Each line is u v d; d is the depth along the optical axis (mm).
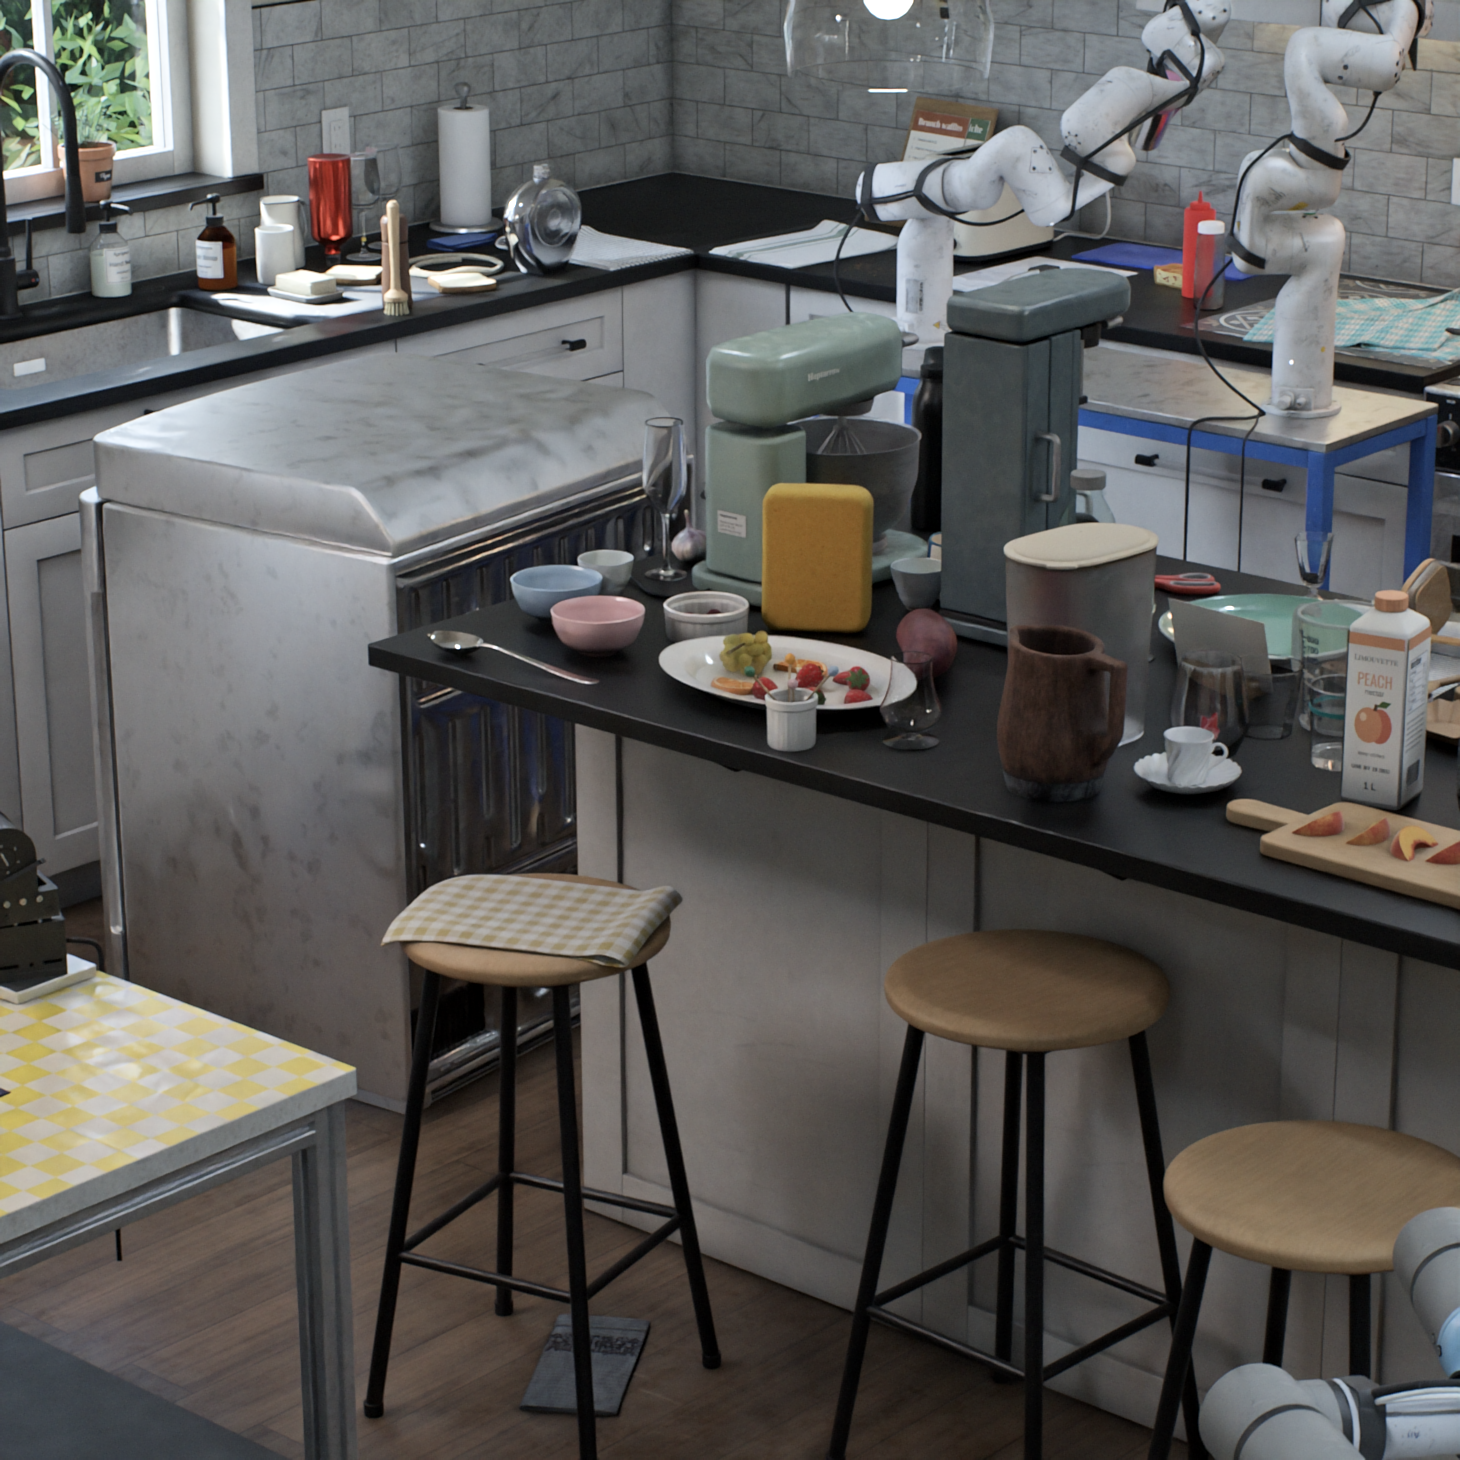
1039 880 4749
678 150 8143
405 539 5470
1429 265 6982
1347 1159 4056
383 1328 4844
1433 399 6308
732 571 5080
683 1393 4935
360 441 5731
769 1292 5204
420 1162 5609
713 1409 4894
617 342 7247
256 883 5776
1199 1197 3965
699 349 7416
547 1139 5682
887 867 4903
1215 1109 4650
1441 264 6965
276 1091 4091
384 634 5487
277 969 5799
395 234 6779
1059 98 7445
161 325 7028
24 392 6276
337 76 7390
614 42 7951
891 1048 4976
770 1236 5213
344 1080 4138
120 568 5768
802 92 7875
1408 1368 4549
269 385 6082
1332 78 5893
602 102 7961
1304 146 5899
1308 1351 4633
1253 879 4097
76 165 6587
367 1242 5359
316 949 5738
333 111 7392
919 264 6496
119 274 6963
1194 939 4608
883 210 6401
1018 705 4314
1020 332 4746
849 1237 5125
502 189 7793
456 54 7617
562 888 4810
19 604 6285
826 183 7891
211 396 6013
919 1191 5004
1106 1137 4778
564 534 5792
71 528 6335
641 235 7504
